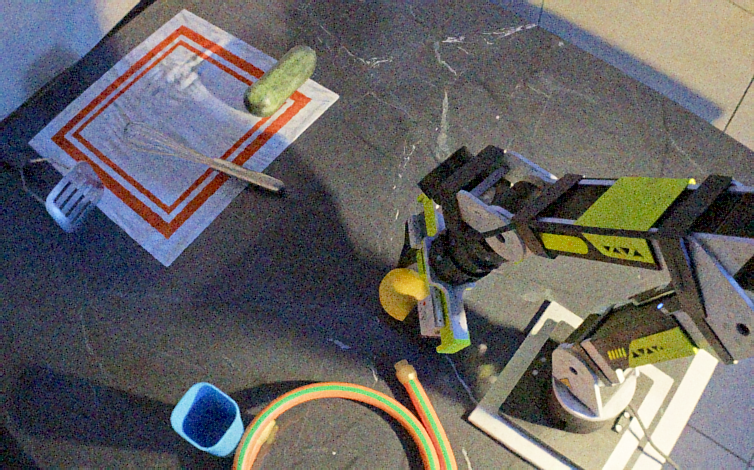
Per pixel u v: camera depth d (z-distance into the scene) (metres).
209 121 1.012
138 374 0.816
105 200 0.944
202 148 0.987
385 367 0.823
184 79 1.057
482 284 0.877
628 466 0.755
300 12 1.132
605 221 0.495
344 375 0.818
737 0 1.152
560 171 0.964
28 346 0.831
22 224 0.926
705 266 0.420
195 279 0.882
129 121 1.017
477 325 0.849
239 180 0.958
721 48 1.261
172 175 0.964
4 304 0.861
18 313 0.855
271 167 0.970
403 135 0.996
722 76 1.310
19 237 0.915
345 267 0.891
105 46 1.106
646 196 0.492
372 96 1.034
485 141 0.990
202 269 0.890
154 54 1.089
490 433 0.773
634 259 0.477
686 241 0.421
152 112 1.024
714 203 0.440
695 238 0.416
